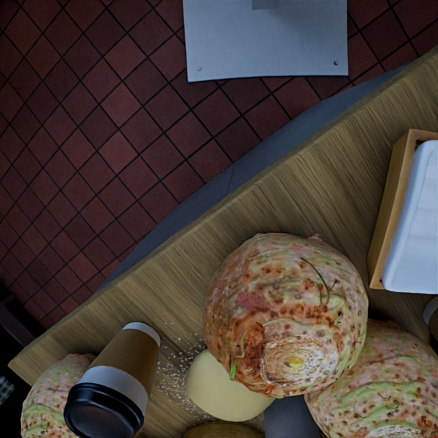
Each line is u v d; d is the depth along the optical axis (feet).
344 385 0.557
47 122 3.612
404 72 0.602
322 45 2.951
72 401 0.535
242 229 0.728
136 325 0.835
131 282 0.817
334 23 2.849
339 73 3.037
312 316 0.434
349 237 0.707
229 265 0.556
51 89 3.451
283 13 2.875
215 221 0.728
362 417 0.507
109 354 0.675
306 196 0.684
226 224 0.728
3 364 3.734
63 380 0.721
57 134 3.658
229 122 3.414
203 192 2.458
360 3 2.776
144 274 0.803
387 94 0.582
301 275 0.463
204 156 3.583
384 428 0.493
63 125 3.608
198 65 3.177
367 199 0.670
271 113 3.328
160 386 0.968
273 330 0.433
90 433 0.570
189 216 1.612
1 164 3.898
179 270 0.786
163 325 0.860
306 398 0.648
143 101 3.419
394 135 0.611
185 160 3.622
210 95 3.326
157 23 3.075
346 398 0.539
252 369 0.463
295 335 0.430
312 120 1.621
